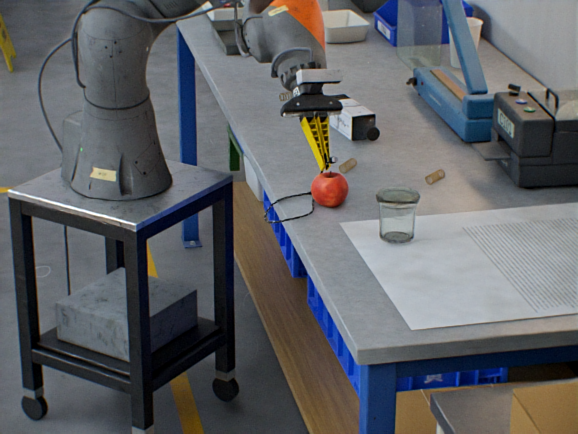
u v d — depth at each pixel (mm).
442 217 2791
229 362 3690
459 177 2997
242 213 4406
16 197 3411
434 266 2577
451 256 2618
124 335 3450
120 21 3237
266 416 3671
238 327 4136
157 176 3398
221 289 3609
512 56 3823
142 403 3401
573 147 2905
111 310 3507
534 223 2763
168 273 4479
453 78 3445
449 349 2319
